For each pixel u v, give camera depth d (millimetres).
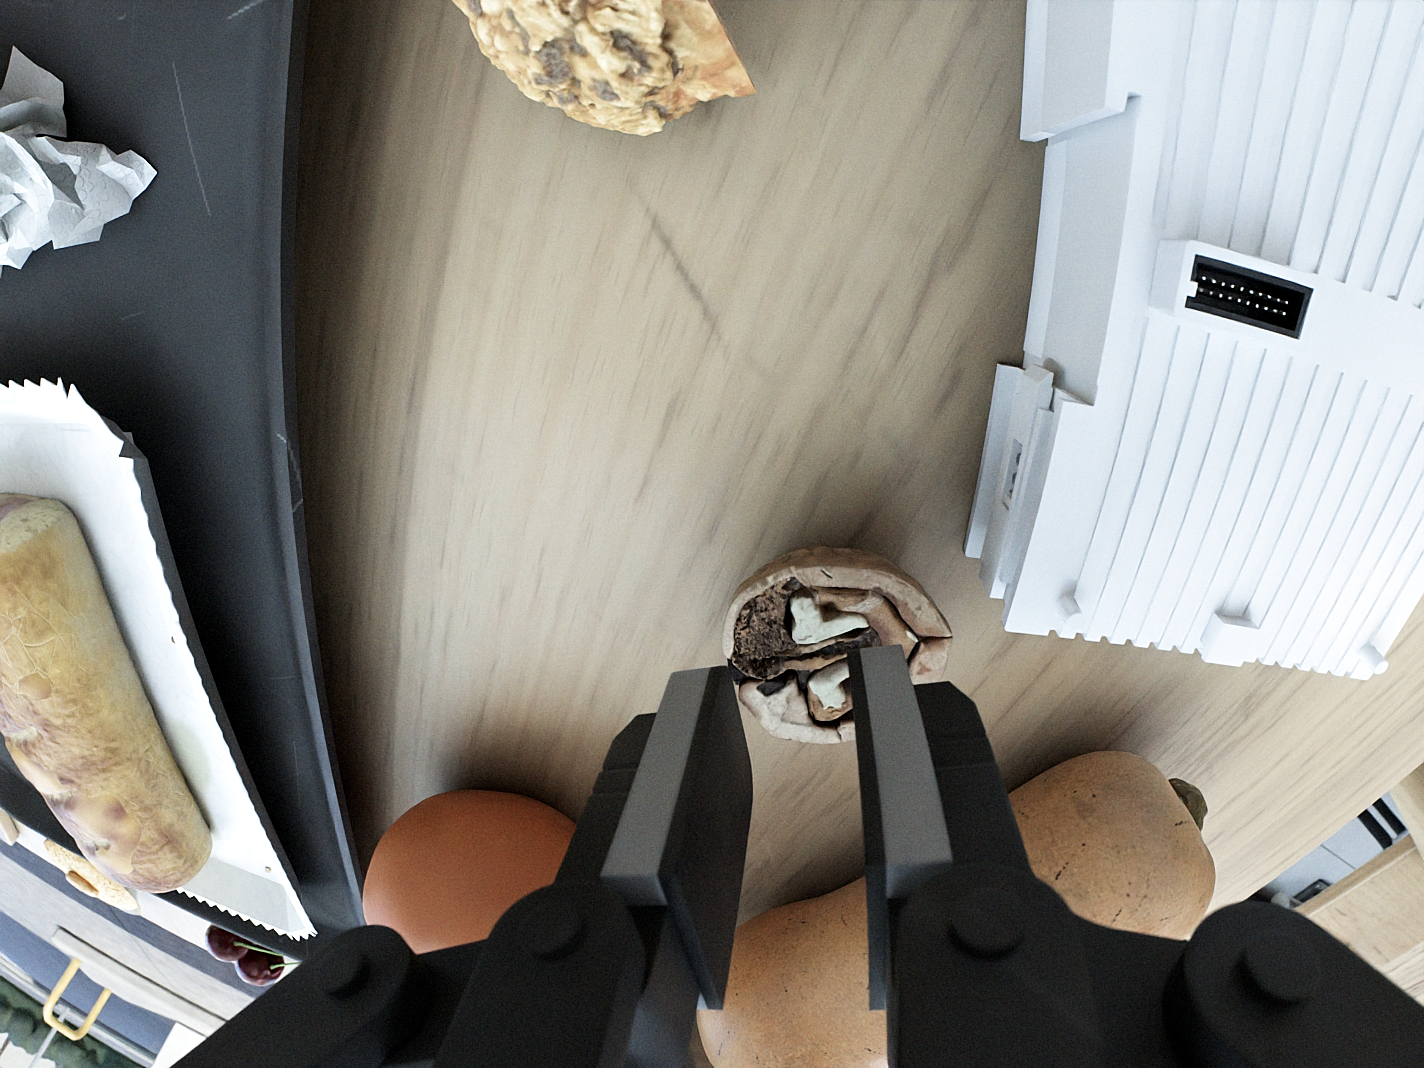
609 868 53
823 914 139
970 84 50
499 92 62
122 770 156
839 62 53
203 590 134
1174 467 57
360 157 70
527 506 110
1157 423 54
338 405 101
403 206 76
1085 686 107
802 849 158
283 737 166
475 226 77
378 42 57
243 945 277
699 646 123
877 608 88
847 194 65
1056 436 60
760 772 142
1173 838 84
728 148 64
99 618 133
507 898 130
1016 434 72
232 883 234
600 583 118
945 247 66
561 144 67
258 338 90
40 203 65
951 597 103
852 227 68
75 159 59
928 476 90
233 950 276
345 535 121
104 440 91
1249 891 134
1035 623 76
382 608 132
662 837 54
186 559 128
